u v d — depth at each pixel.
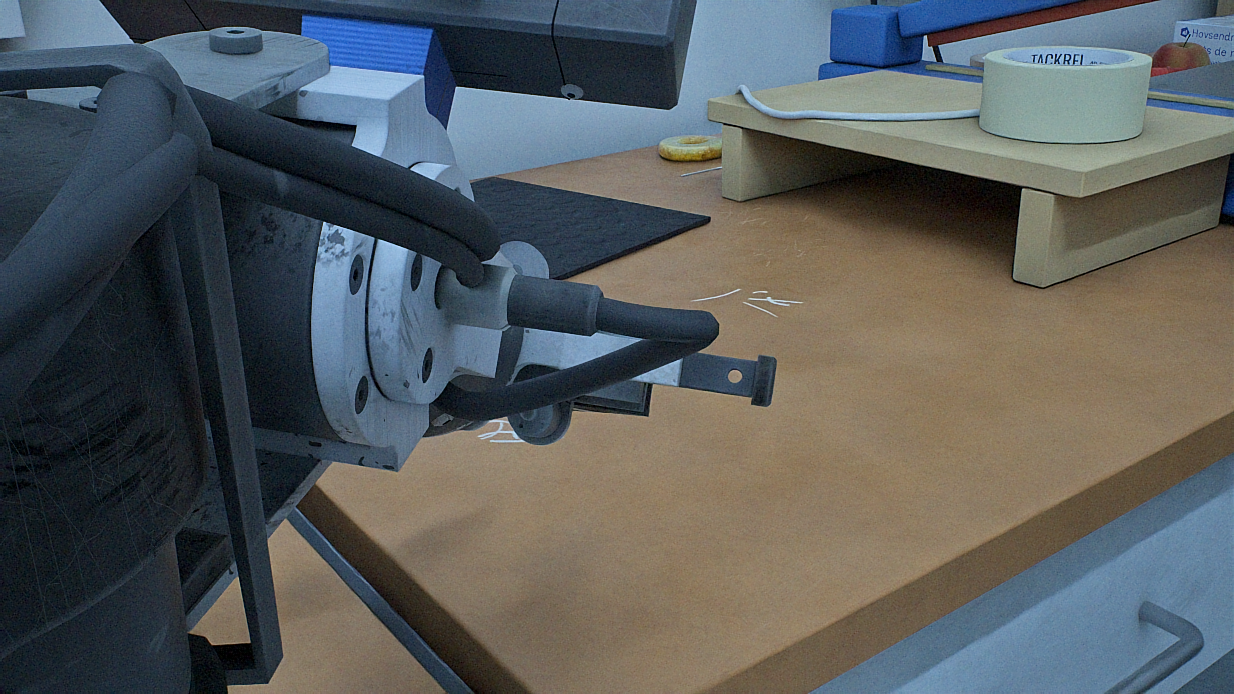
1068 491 0.478
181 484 0.120
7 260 0.067
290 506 0.191
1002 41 1.438
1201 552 0.602
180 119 0.103
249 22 0.238
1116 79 0.715
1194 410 0.546
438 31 0.228
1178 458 0.526
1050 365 0.600
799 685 0.398
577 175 1.026
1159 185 0.756
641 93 0.236
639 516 0.469
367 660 0.386
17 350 0.066
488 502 0.483
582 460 0.516
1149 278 0.723
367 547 0.466
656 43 0.219
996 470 0.496
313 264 0.165
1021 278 0.719
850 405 0.562
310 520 0.522
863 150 0.800
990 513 0.463
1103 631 0.559
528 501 0.483
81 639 0.116
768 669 0.385
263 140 0.114
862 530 0.454
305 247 0.165
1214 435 0.542
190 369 0.123
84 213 0.071
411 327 0.178
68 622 0.114
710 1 1.146
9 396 0.066
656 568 0.433
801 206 0.907
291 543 0.457
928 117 0.811
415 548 0.451
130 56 0.101
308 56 0.178
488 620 0.405
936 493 0.479
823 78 1.107
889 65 1.071
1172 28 1.661
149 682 0.129
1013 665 0.513
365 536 0.464
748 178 0.919
